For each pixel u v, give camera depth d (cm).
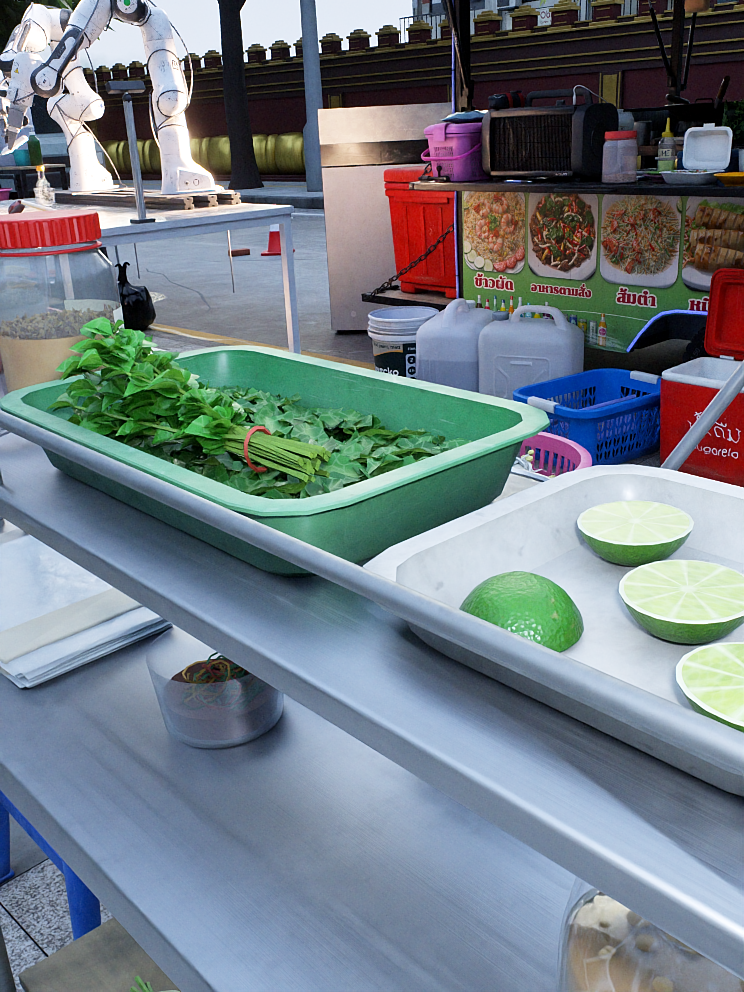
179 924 48.8
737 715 25.2
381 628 34.2
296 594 37.0
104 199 388.6
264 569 38.4
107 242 300.6
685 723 20.9
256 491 41.3
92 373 48.8
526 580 33.0
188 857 53.3
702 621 29.8
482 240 397.0
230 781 59.3
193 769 60.6
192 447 49.7
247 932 48.1
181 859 53.2
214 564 39.9
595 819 24.5
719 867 22.8
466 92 383.2
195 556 40.7
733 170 322.7
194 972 46.4
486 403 45.9
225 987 45.1
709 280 328.3
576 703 27.4
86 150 411.3
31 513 46.5
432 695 30.1
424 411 48.9
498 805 25.9
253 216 333.3
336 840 54.0
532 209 374.3
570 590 35.8
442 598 34.9
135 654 74.3
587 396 356.9
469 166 361.8
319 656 32.6
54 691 69.9
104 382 51.1
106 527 44.2
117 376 48.4
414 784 58.2
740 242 316.6
